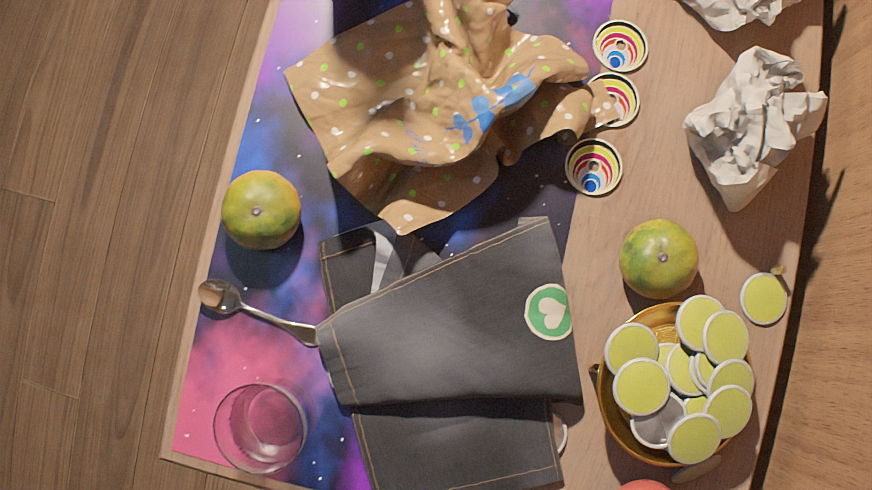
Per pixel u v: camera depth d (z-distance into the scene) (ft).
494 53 2.628
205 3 5.279
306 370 2.585
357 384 2.523
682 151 2.656
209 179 5.165
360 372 2.525
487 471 2.534
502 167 2.646
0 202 5.151
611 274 2.618
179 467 4.992
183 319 5.081
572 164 2.639
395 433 2.556
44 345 5.060
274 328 2.597
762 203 2.641
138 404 5.028
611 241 2.628
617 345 2.420
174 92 5.219
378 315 2.571
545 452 2.531
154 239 5.128
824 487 2.223
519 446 2.529
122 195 5.155
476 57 2.608
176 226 5.136
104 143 5.188
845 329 2.374
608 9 2.698
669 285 2.431
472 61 2.642
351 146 2.486
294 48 2.683
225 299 2.597
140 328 5.074
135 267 5.111
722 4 2.516
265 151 2.650
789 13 2.707
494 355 2.493
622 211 2.637
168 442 2.563
